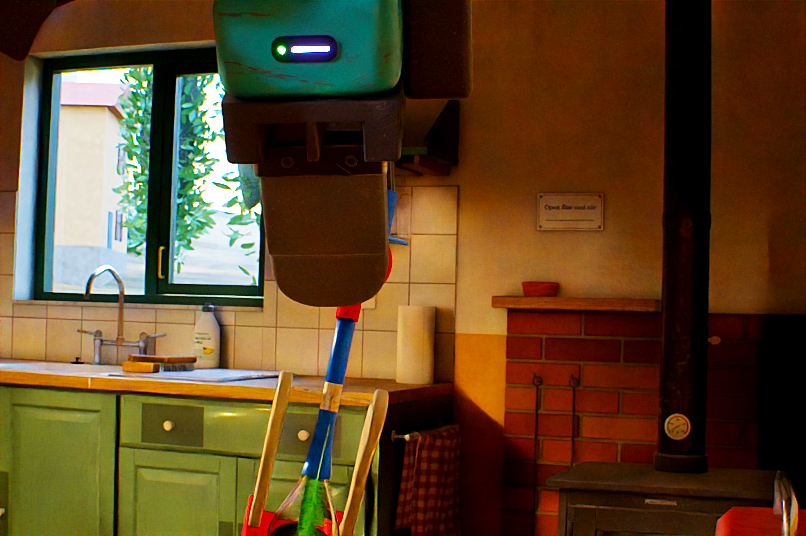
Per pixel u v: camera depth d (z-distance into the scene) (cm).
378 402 43.3
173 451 350.7
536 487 375.0
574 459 370.9
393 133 37.5
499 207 385.5
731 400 355.8
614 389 368.3
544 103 382.0
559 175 379.4
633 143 372.1
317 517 42.4
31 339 442.0
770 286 356.5
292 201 40.6
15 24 38.1
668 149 324.6
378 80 36.7
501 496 381.1
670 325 321.4
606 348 368.8
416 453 337.9
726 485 294.5
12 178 449.0
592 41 377.6
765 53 359.7
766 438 351.9
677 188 321.9
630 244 371.1
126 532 354.4
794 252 354.6
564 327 373.6
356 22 35.9
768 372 352.6
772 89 358.6
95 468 359.5
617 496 300.0
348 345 43.9
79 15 442.1
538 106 382.6
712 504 292.1
